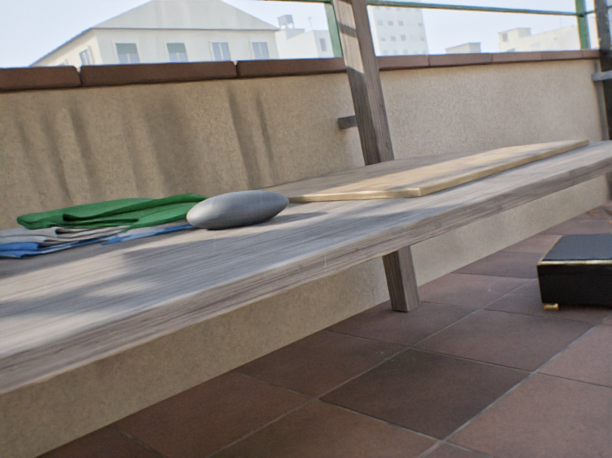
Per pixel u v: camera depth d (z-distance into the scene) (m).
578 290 0.942
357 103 1.037
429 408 0.705
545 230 1.596
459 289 1.173
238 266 0.315
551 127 1.638
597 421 0.621
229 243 0.399
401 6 1.364
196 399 0.836
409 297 1.084
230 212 0.464
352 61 1.020
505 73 1.480
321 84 1.065
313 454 0.642
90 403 0.785
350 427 0.689
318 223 0.429
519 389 0.718
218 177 0.920
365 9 1.010
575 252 0.983
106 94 0.802
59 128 0.761
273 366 0.916
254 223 0.474
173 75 0.847
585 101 1.781
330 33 1.231
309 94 1.046
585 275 0.930
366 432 0.672
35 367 0.226
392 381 0.796
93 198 0.790
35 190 0.741
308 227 0.417
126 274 0.342
